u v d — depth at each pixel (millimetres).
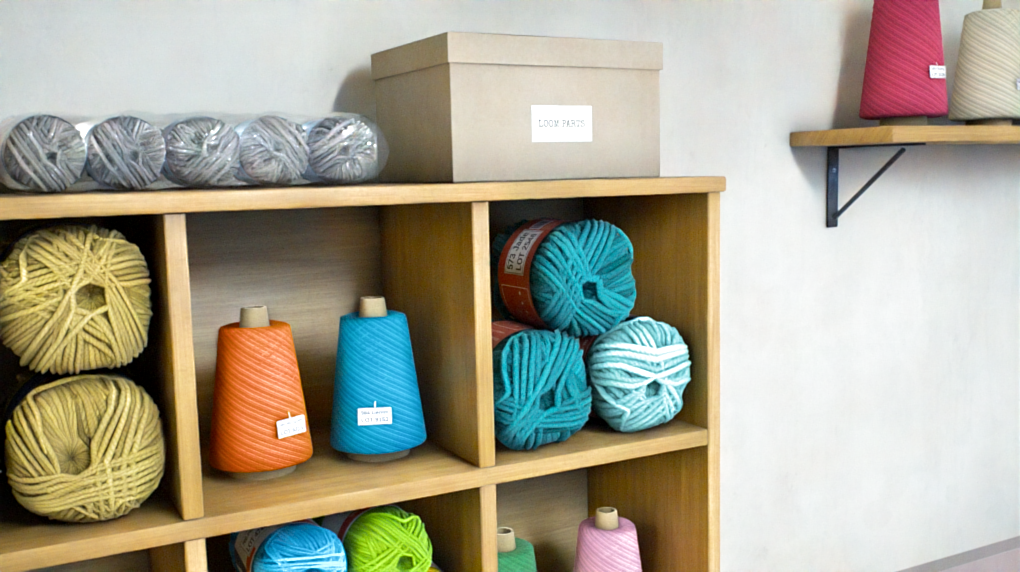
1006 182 1788
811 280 1590
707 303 1142
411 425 1061
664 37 1417
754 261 1531
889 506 1722
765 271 1544
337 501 953
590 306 1087
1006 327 1825
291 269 1179
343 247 1207
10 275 827
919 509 1759
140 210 840
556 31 1335
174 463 909
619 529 1229
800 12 1529
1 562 821
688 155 1455
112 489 870
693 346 1170
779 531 1607
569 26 1343
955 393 1776
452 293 1051
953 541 1810
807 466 1623
